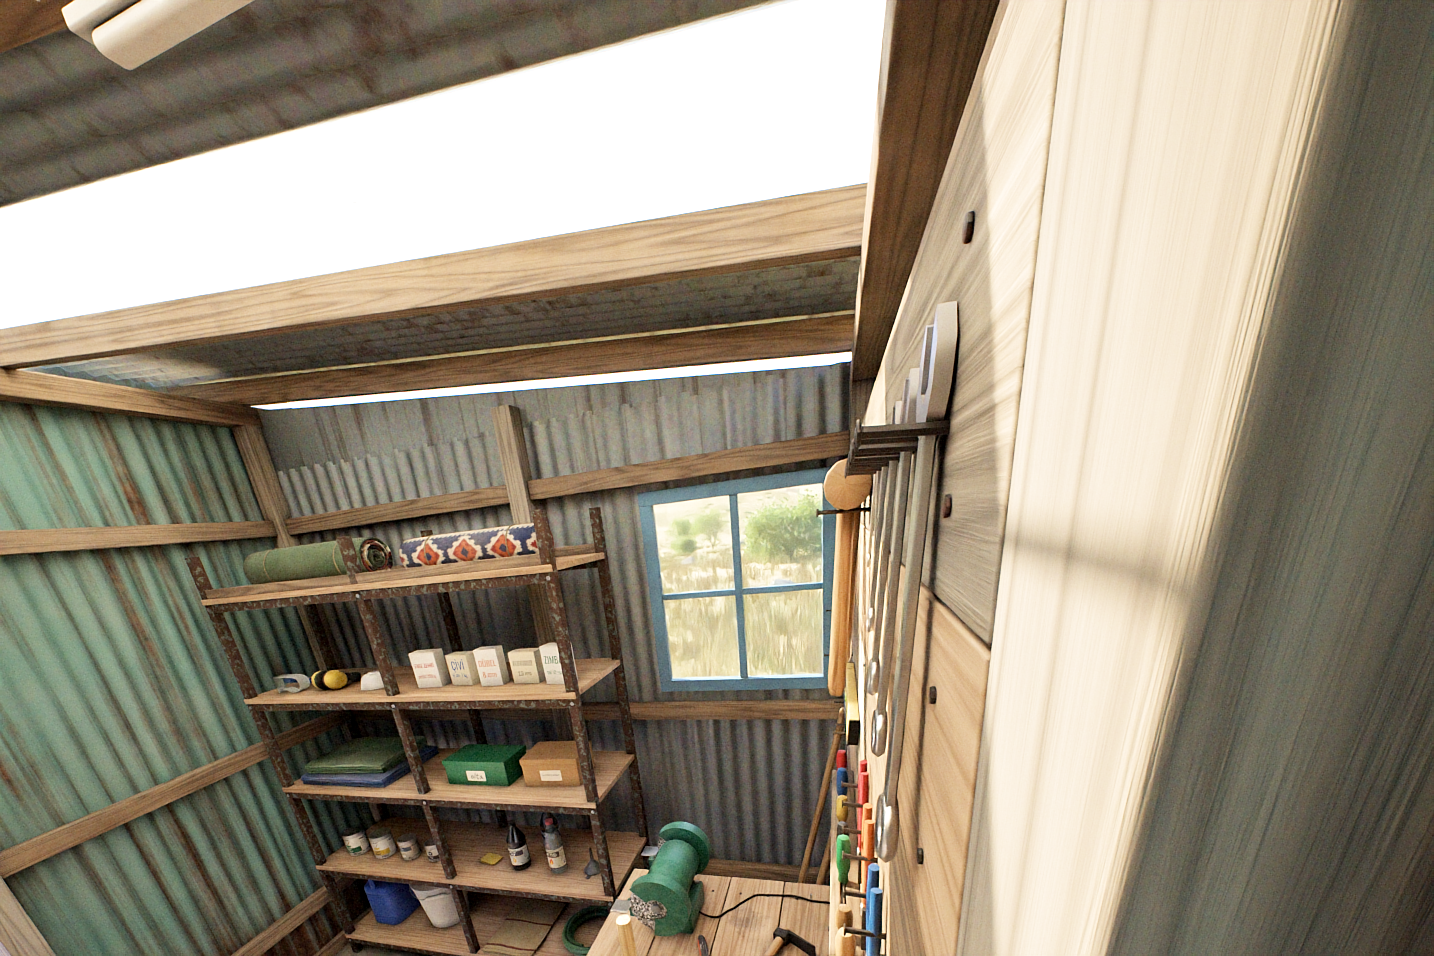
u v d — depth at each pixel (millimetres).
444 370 2009
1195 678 68
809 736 2252
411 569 1810
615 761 2303
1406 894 71
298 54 671
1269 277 54
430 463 2244
